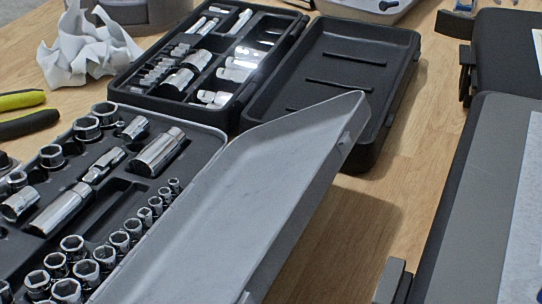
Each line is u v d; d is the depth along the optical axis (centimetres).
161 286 47.7
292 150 57.8
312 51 80.2
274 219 47.4
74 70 73.3
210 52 76.1
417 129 69.9
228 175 60.8
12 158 61.2
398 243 55.8
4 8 310.8
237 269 43.7
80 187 56.6
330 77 75.1
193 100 69.0
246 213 51.1
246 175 58.5
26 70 77.5
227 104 66.1
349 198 60.4
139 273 50.2
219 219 52.9
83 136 62.6
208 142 63.6
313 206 44.9
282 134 61.7
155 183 58.3
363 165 62.3
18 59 79.6
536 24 73.7
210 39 80.5
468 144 49.9
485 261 39.8
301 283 51.8
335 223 57.6
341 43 82.1
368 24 82.3
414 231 57.0
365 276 52.6
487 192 45.2
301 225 43.2
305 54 79.0
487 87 63.3
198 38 78.9
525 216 43.1
